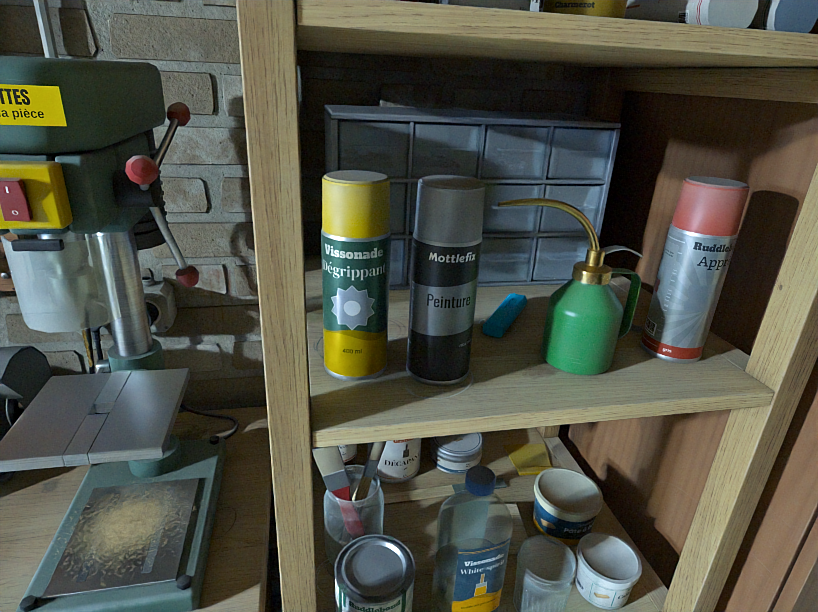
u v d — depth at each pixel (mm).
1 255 767
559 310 550
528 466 1015
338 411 482
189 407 926
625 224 900
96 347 824
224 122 798
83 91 439
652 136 823
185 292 887
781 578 627
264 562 684
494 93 857
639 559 752
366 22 335
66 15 704
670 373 575
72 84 430
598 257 538
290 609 533
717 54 400
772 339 552
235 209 849
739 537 639
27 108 416
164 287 848
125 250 646
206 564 671
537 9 584
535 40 361
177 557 637
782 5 464
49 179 428
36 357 783
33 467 516
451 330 505
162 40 738
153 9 723
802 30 479
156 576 612
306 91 800
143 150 618
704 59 476
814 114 565
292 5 322
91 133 452
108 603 584
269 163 356
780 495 624
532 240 779
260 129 346
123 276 654
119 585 599
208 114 786
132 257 657
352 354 517
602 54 479
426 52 625
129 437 547
